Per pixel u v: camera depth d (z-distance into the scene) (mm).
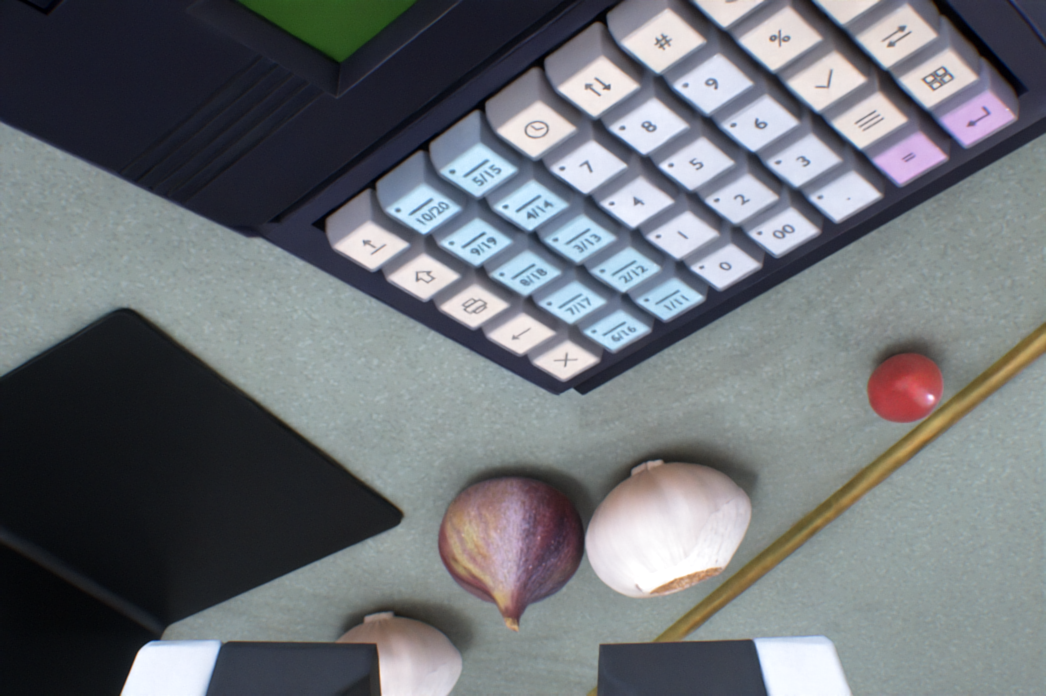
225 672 90
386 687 568
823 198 384
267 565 574
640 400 505
